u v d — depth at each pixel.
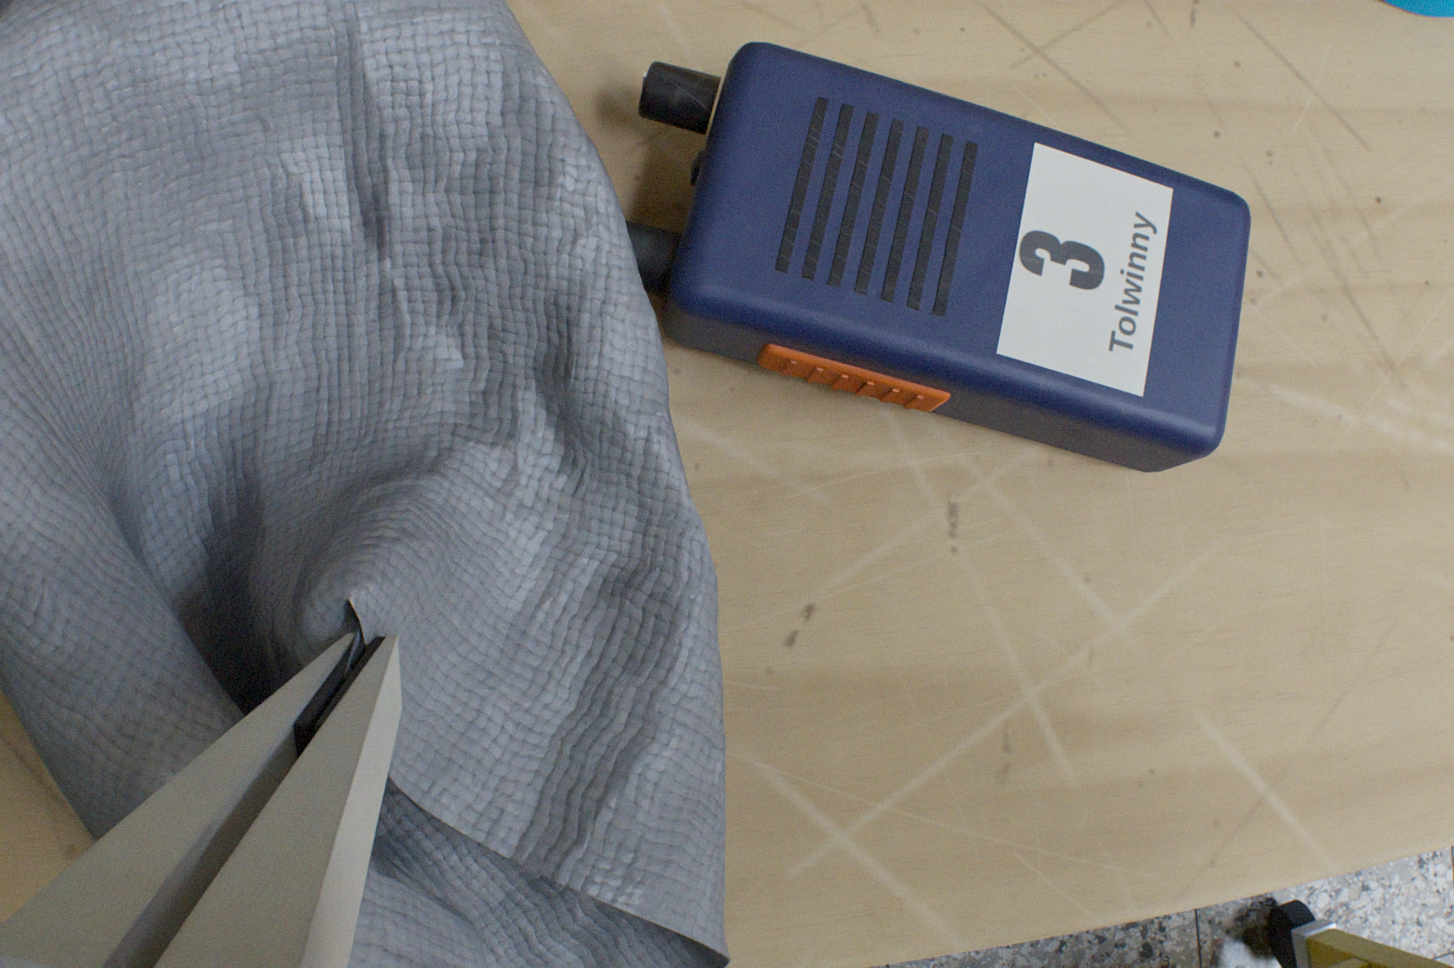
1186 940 1.078
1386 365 0.267
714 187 0.223
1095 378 0.226
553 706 0.216
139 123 0.193
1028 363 0.225
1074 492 0.258
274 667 0.199
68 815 0.236
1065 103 0.273
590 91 0.267
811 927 0.241
